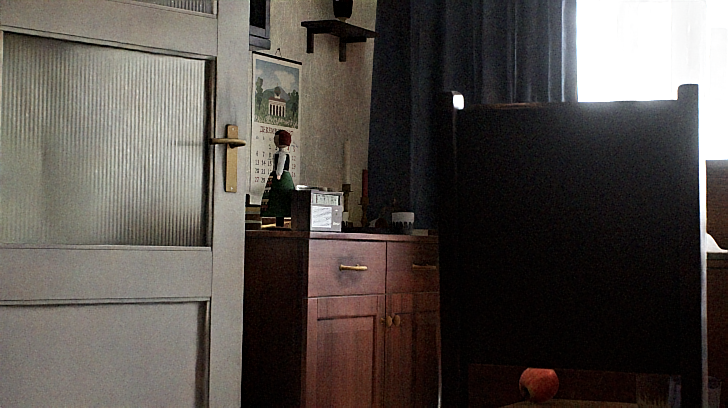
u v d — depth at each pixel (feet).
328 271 13.303
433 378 15.373
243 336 13.264
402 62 16.557
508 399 9.446
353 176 16.528
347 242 13.631
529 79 15.642
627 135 7.261
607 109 7.299
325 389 13.265
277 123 14.996
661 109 7.176
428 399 15.262
